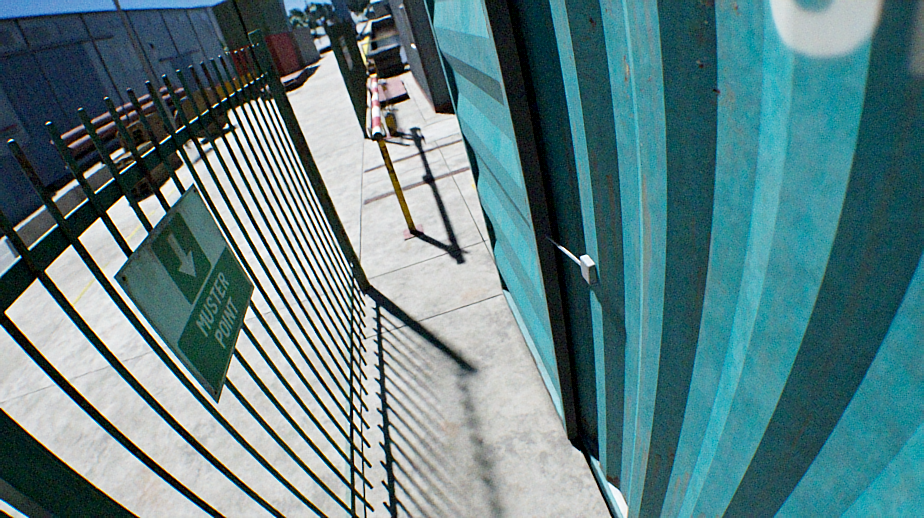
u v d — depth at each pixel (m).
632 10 0.494
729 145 0.456
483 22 1.010
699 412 0.731
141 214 0.872
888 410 0.304
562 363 1.525
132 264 0.786
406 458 1.988
